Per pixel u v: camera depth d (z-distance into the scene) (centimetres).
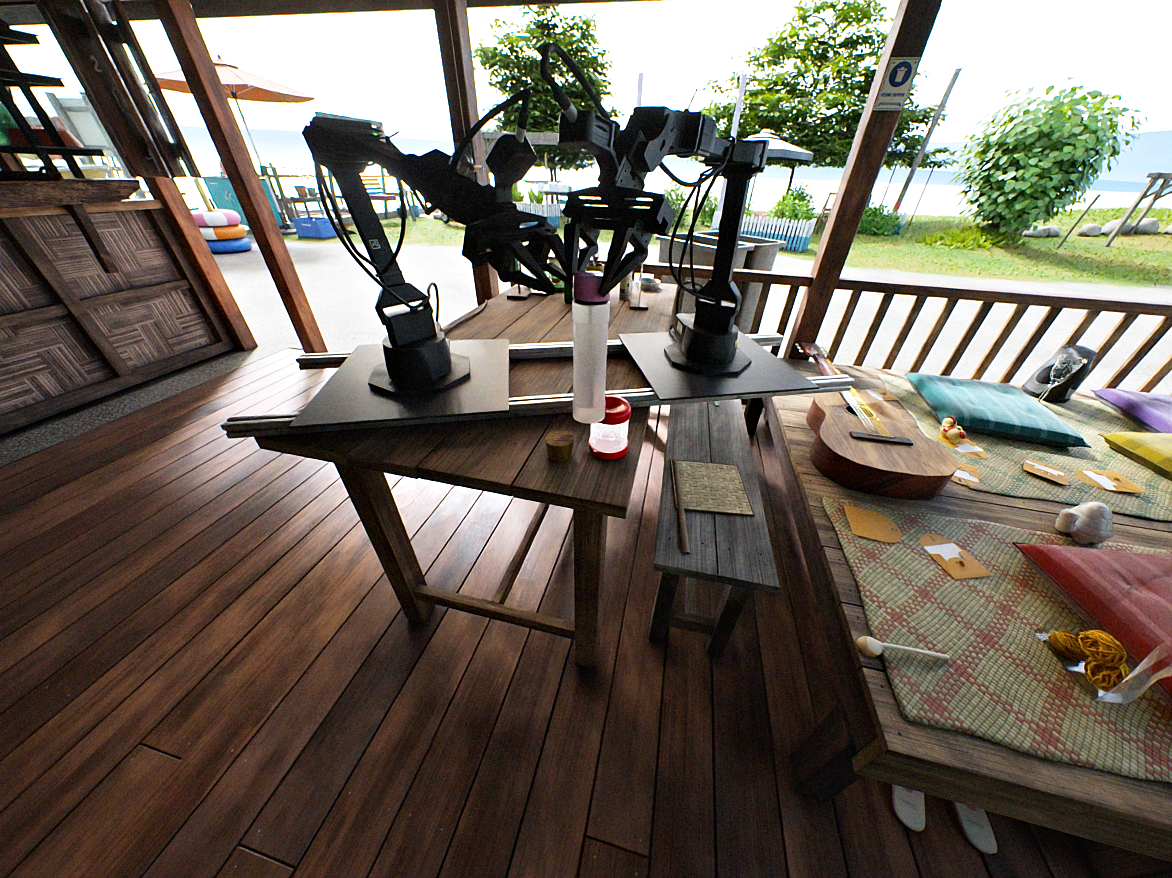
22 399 189.9
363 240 71.6
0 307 179.8
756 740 94.1
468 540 141.7
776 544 144.6
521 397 78.3
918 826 81.3
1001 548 93.3
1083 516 93.6
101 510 148.1
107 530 140.3
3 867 73.7
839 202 153.8
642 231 44.2
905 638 74.0
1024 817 62.1
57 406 197.8
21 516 144.5
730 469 111.9
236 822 79.7
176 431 192.1
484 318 127.9
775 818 82.7
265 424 68.2
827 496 107.1
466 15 153.3
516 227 51.8
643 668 106.9
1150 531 99.9
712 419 135.3
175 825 79.1
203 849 76.4
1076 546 94.4
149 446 181.6
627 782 86.8
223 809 81.2
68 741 89.7
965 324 381.5
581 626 95.3
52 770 85.4
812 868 76.8
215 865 74.8
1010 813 62.4
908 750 59.7
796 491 115.7
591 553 78.3
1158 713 64.8
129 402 212.9
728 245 80.4
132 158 197.2
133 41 181.4
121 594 120.1
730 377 87.9
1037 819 61.5
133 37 180.7
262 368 252.8
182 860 75.2
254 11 241.5
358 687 100.9
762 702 100.9
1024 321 396.5
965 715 63.5
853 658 73.3
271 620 114.8
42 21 273.2
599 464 66.0
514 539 142.7
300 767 87.2
